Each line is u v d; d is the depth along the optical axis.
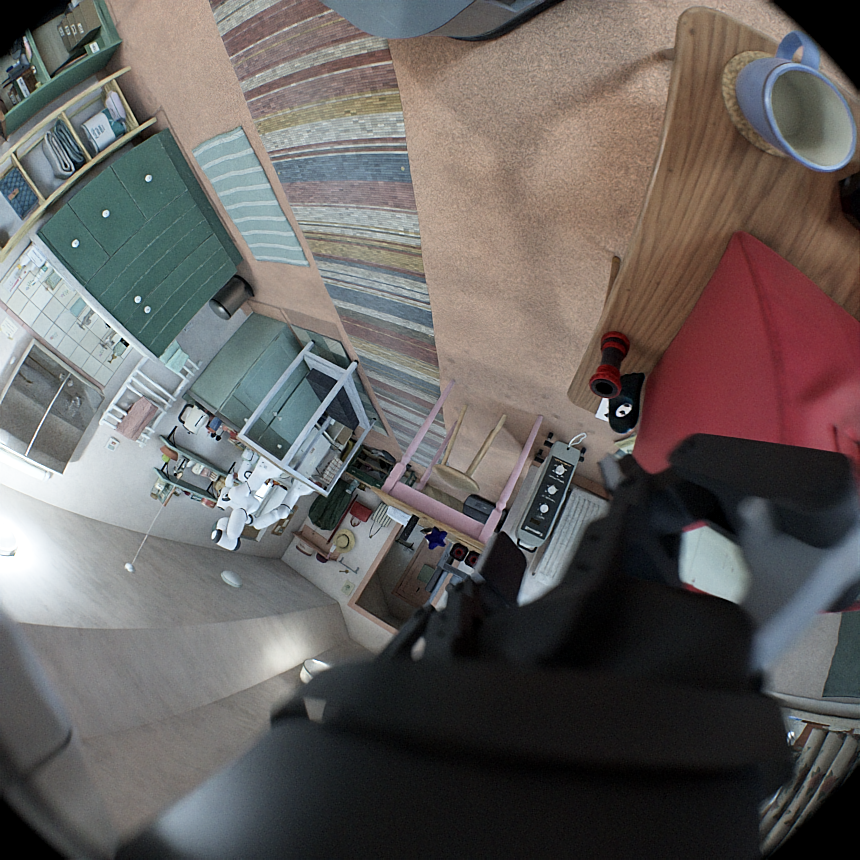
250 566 3.347
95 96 0.467
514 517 1.908
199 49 0.431
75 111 0.433
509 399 1.662
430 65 0.457
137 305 1.219
